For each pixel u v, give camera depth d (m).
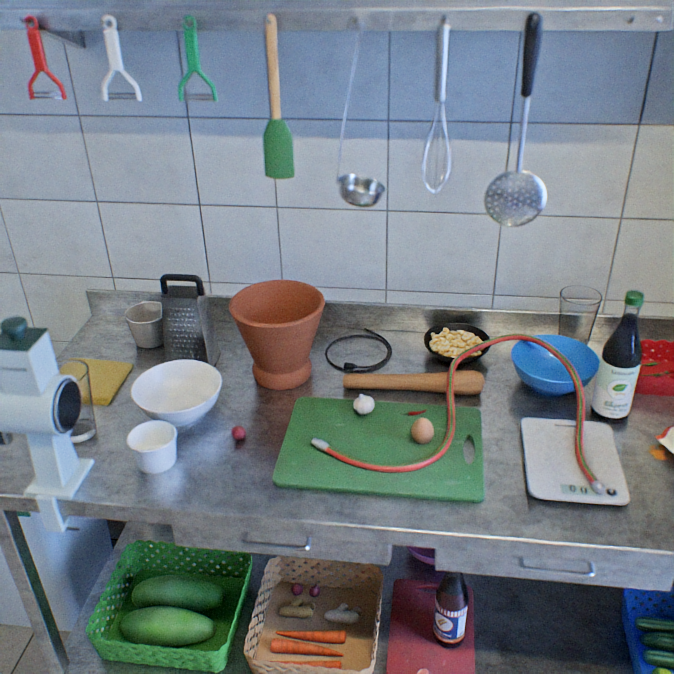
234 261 1.739
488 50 1.415
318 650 1.687
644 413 1.470
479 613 1.791
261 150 1.584
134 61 1.519
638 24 1.115
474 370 1.611
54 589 1.942
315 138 1.554
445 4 1.141
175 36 1.481
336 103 1.508
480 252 1.640
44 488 1.307
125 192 1.682
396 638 1.724
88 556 2.055
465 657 1.678
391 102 1.492
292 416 1.469
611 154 1.488
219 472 1.350
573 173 1.518
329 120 1.531
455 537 1.214
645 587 1.299
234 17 1.189
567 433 1.395
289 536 1.355
